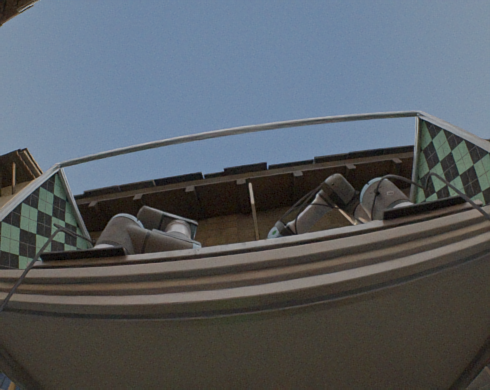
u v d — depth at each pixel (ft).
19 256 2.412
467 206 1.293
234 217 10.436
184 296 1.109
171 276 1.219
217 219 10.477
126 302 1.104
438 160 2.932
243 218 10.278
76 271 1.271
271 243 1.354
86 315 1.167
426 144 3.147
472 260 1.059
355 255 1.164
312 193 2.657
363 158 9.804
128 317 1.149
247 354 1.496
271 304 1.133
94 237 10.532
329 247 1.195
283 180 9.662
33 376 1.846
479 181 2.202
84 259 1.427
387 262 1.082
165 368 1.575
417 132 3.219
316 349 1.502
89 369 1.646
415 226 1.196
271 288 1.086
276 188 10.014
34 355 1.639
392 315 1.406
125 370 1.613
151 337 1.422
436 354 1.729
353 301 1.106
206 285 1.165
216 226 10.071
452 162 2.647
